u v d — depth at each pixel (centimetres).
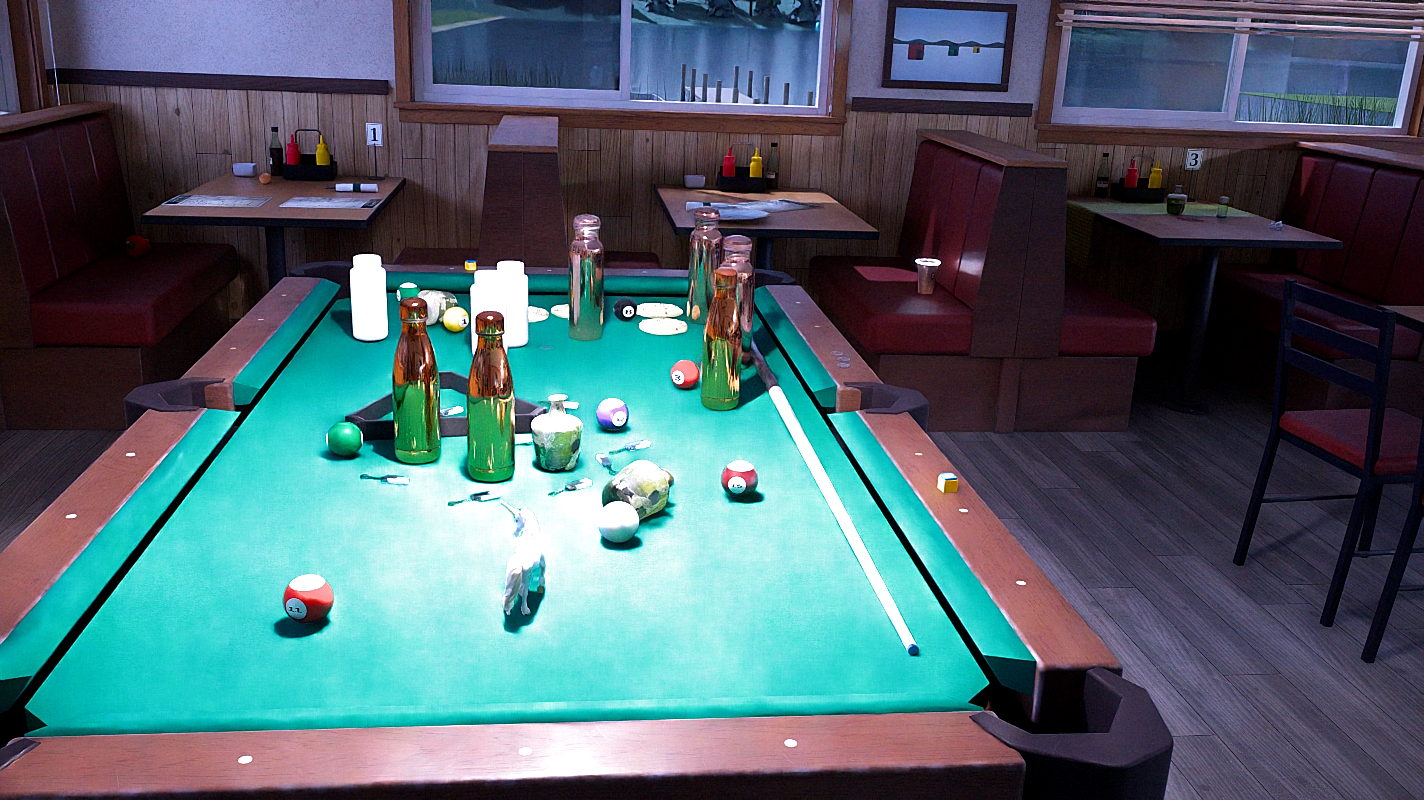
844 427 208.9
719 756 113.6
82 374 421.9
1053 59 542.7
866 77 536.9
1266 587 346.5
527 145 413.3
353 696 129.3
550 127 476.7
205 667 133.5
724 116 532.1
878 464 191.4
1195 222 497.3
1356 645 315.6
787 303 293.9
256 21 501.3
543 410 213.3
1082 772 115.2
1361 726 278.3
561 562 162.5
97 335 416.5
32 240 420.3
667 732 117.1
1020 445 455.0
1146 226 481.5
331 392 228.0
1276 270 566.3
